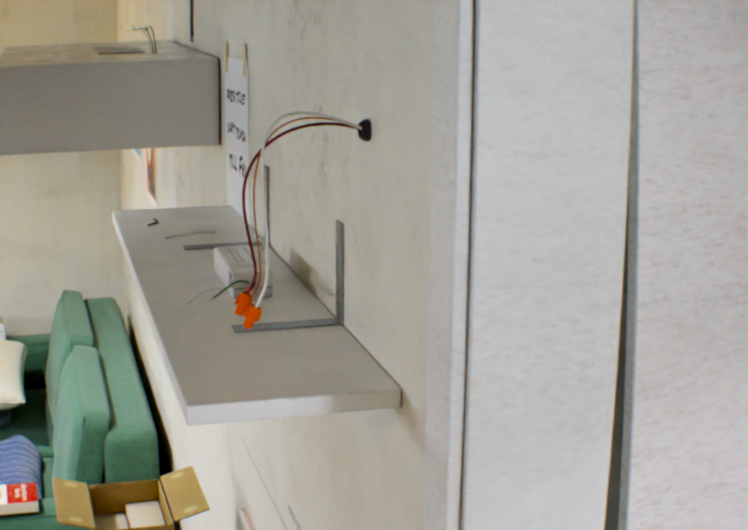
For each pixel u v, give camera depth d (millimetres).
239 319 1306
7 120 1933
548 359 930
